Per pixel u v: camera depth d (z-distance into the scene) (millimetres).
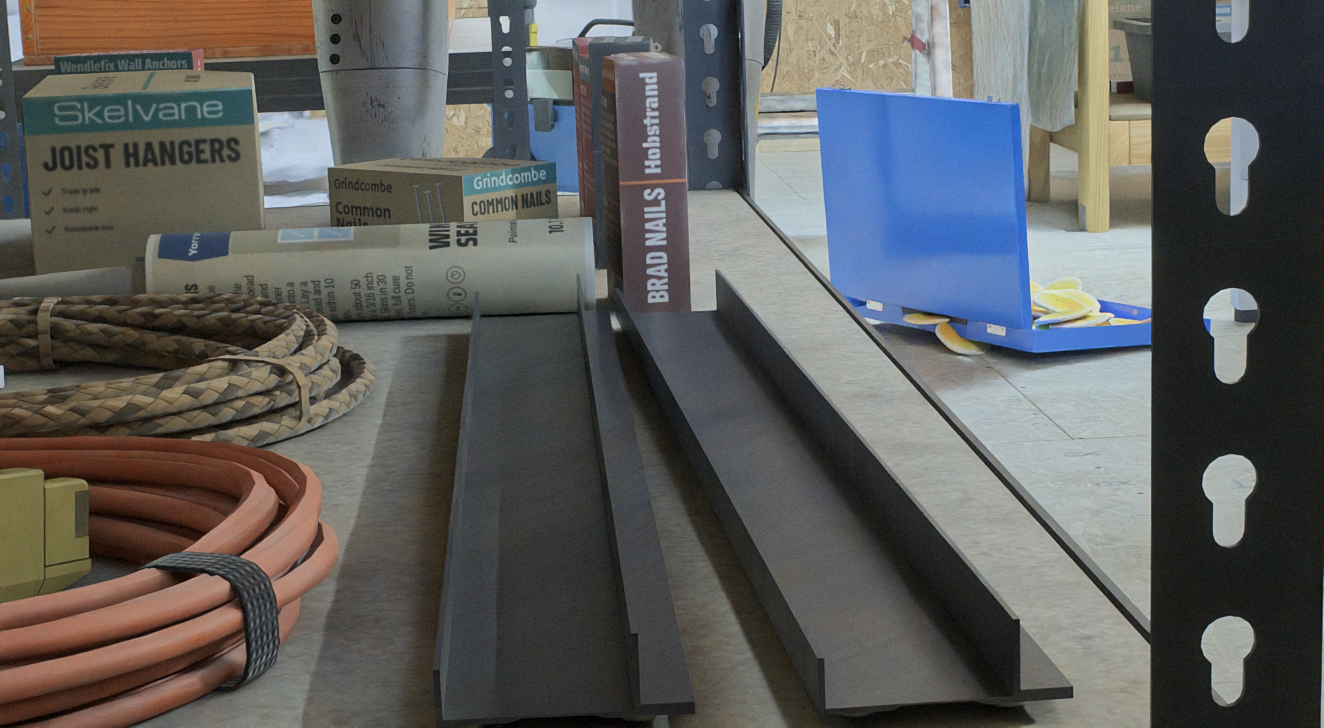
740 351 1077
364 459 923
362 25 1793
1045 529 800
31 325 1117
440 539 802
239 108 1386
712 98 1780
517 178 1371
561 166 5039
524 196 1376
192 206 1391
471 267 1209
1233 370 3322
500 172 1361
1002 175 3327
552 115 5012
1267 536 543
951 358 3475
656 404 1005
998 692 608
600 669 637
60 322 1117
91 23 2878
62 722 610
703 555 772
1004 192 3331
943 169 3434
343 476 896
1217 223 528
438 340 1171
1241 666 2068
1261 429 538
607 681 627
